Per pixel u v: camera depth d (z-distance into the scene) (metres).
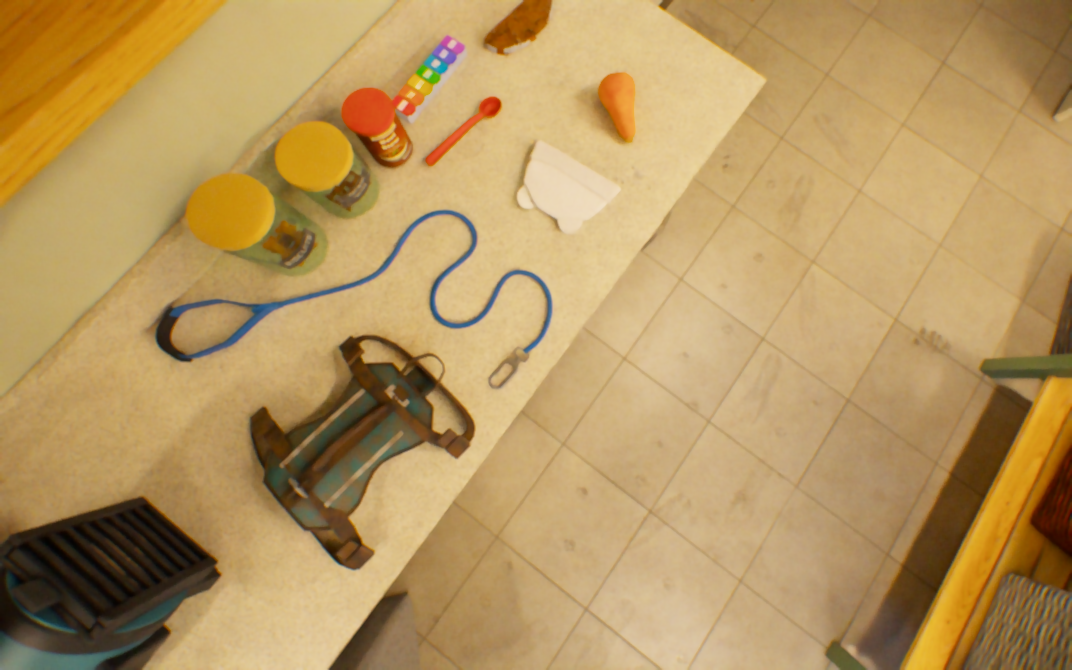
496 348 0.708
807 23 1.915
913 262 1.732
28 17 0.265
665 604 1.471
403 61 0.787
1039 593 1.313
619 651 1.440
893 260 1.730
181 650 0.613
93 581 0.480
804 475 1.567
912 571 1.523
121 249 0.592
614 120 0.765
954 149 1.832
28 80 0.257
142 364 0.680
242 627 0.621
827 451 1.585
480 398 0.692
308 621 0.626
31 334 0.563
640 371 1.609
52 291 0.552
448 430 0.634
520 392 0.697
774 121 1.820
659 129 0.791
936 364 1.661
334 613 0.629
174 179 0.593
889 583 1.513
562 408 1.573
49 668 0.447
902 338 1.674
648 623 1.458
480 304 0.719
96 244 0.561
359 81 0.731
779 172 1.779
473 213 0.747
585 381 1.594
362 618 0.630
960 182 1.806
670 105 0.801
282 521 0.648
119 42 0.265
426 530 0.654
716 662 1.446
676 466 1.553
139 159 0.540
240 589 0.630
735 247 1.712
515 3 0.826
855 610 1.493
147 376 0.677
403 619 1.333
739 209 1.743
